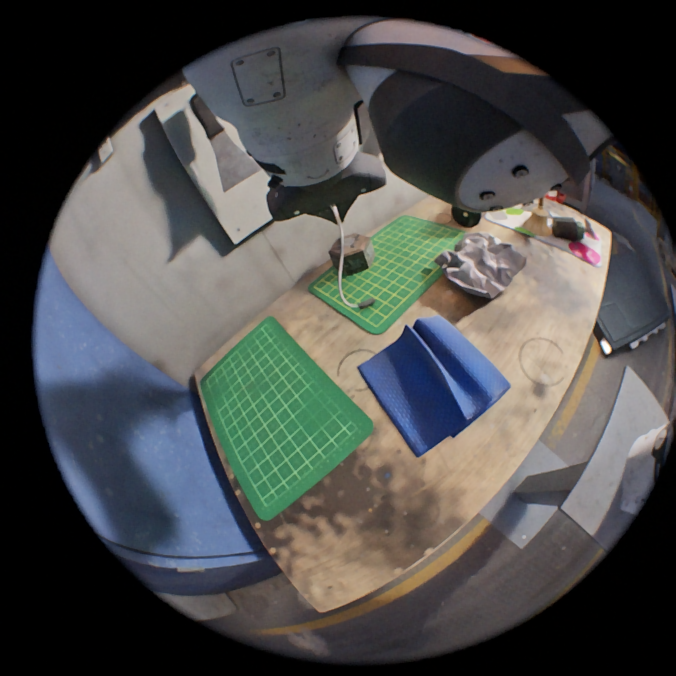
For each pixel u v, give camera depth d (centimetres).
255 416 38.6
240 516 32.6
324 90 7.6
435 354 34.4
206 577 19.3
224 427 39.0
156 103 11.2
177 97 13.4
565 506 21.3
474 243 42.5
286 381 41.1
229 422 39.3
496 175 5.9
